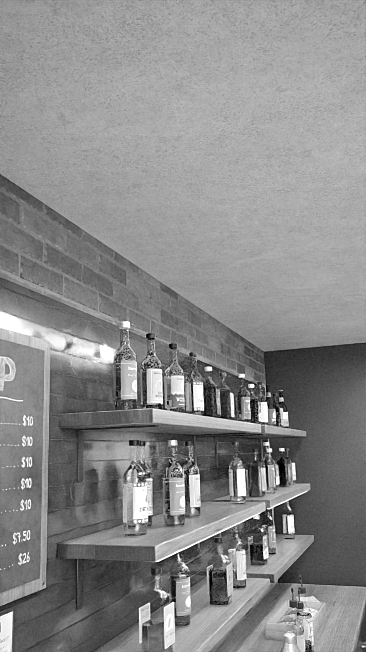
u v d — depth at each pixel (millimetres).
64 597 1618
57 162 1499
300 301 2990
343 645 2718
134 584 2024
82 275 1924
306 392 4306
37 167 1522
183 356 2729
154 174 1580
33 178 1581
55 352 1700
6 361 1446
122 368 1722
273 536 3229
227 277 2537
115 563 1911
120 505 1985
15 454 1442
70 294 1832
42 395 1577
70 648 1620
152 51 1096
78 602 1673
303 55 1121
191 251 2195
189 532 1748
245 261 2330
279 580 4130
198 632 1877
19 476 1448
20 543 1426
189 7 991
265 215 1879
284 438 4301
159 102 1256
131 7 987
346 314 3314
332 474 4134
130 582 1997
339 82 1207
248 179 1626
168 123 1338
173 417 1717
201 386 2319
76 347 1816
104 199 1725
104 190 1666
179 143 1425
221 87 1211
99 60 1117
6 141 1392
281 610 3137
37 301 1640
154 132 1373
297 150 1477
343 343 4235
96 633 1756
